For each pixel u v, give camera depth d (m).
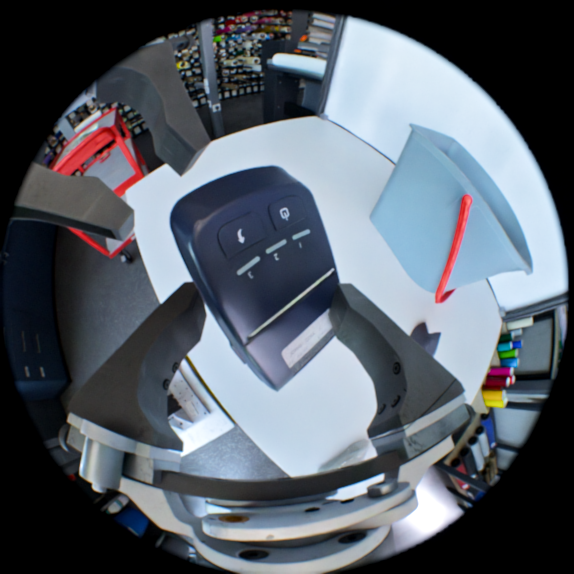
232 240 0.065
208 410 0.500
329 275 0.104
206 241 0.059
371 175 0.482
